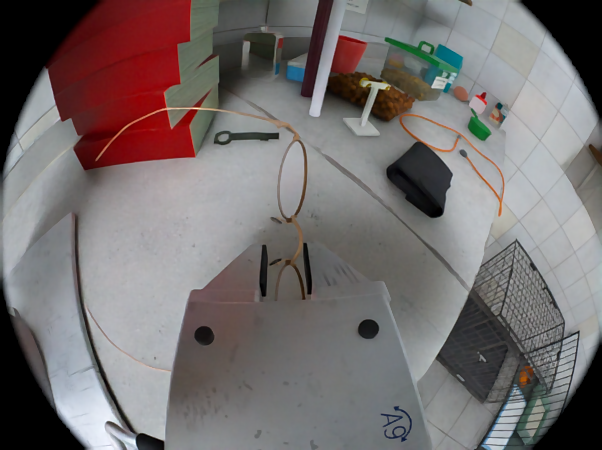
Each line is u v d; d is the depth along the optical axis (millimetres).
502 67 487
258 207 207
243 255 111
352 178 250
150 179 204
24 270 89
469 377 891
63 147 201
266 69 346
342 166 256
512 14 239
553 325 699
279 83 368
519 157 664
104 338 113
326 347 56
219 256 175
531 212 718
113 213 174
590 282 411
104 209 174
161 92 149
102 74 109
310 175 239
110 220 169
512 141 658
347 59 410
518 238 838
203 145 243
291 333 59
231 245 182
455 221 244
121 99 145
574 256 520
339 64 425
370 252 200
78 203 169
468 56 585
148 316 136
